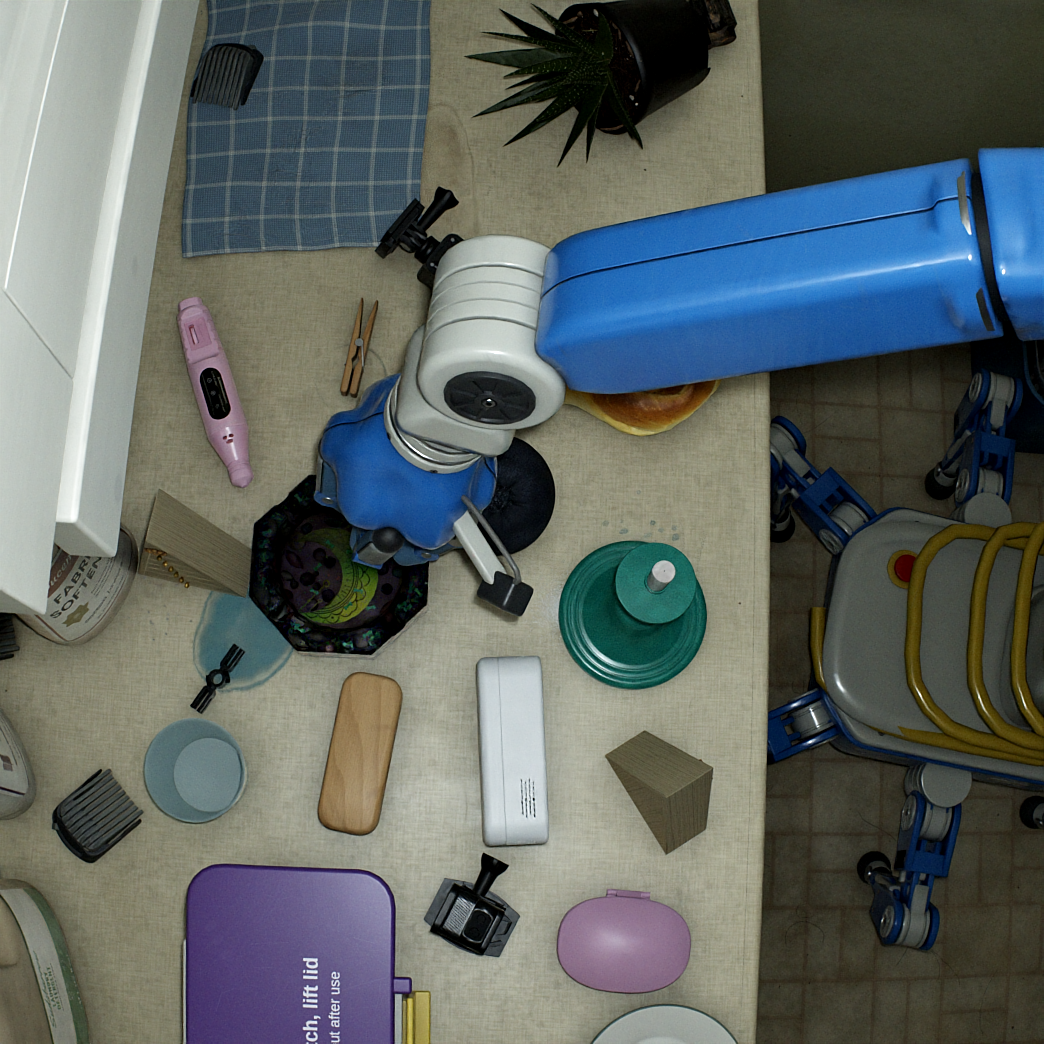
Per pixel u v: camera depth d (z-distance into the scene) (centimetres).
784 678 187.4
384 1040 75.7
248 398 97.4
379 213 101.0
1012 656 140.9
